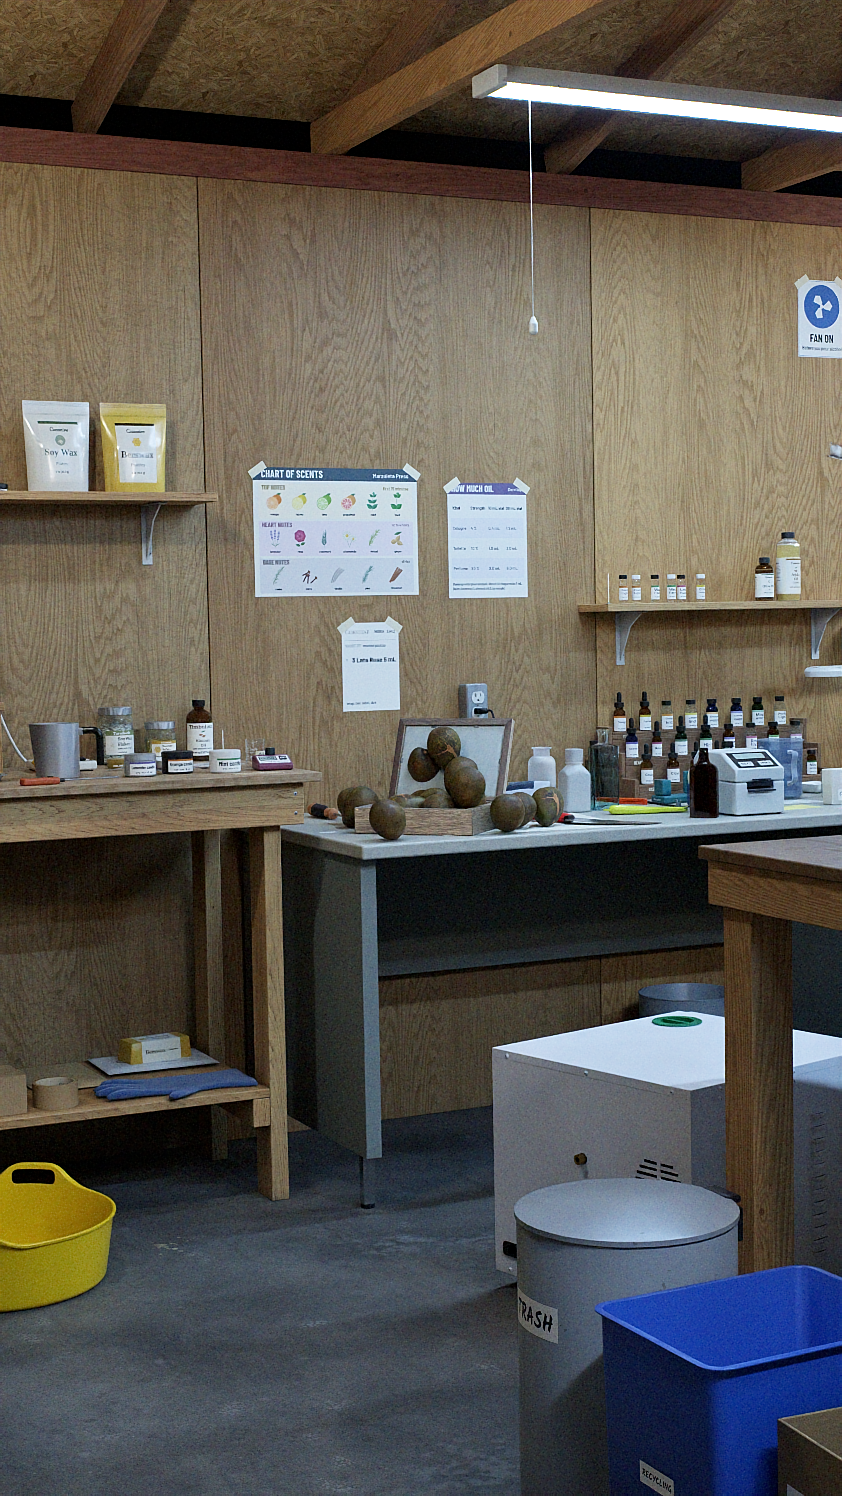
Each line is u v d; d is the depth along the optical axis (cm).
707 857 290.9
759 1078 288.2
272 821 424.3
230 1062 484.0
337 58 464.8
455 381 500.1
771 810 462.0
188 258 470.0
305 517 485.1
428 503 498.7
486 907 505.8
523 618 511.3
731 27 475.3
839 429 549.0
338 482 488.3
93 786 404.7
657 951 532.7
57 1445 305.6
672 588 513.7
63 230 457.4
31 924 462.0
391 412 493.3
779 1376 230.9
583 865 516.9
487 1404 318.3
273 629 483.2
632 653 525.1
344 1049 430.3
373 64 465.4
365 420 490.6
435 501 499.4
